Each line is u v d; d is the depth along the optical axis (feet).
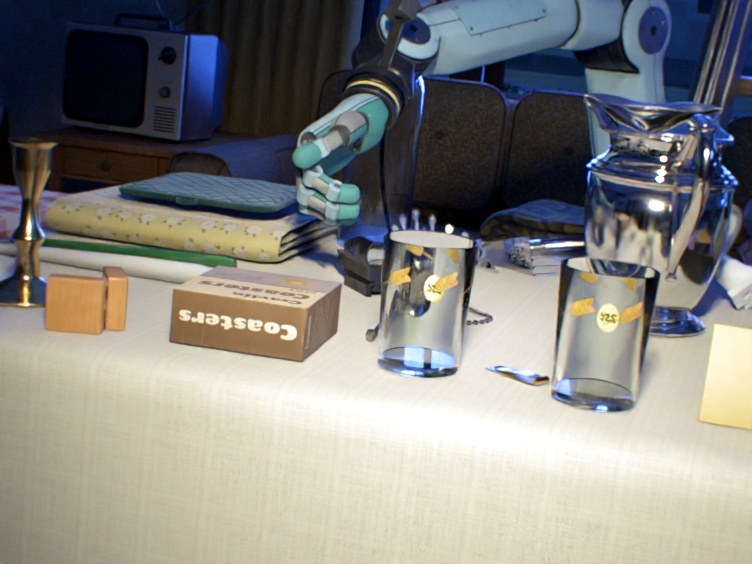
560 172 12.250
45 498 3.579
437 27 4.785
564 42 5.303
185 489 3.455
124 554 3.531
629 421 3.346
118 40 12.491
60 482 3.558
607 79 5.635
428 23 4.765
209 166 11.273
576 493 3.179
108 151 12.413
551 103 12.342
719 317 4.644
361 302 4.355
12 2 15.251
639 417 3.388
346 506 3.343
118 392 3.475
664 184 4.117
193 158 11.344
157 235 4.816
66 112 12.853
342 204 4.268
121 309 3.720
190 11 14.343
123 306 3.720
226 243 4.756
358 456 3.317
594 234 4.295
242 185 5.437
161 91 12.330
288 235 4.887
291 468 3.369
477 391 3.474
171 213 4.922
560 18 5.177
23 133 15.483
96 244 4.598
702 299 4.922
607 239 4.245
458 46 4.843
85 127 12.929
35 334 3.615
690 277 4.226
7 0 15.265
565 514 3.193
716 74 6.608
